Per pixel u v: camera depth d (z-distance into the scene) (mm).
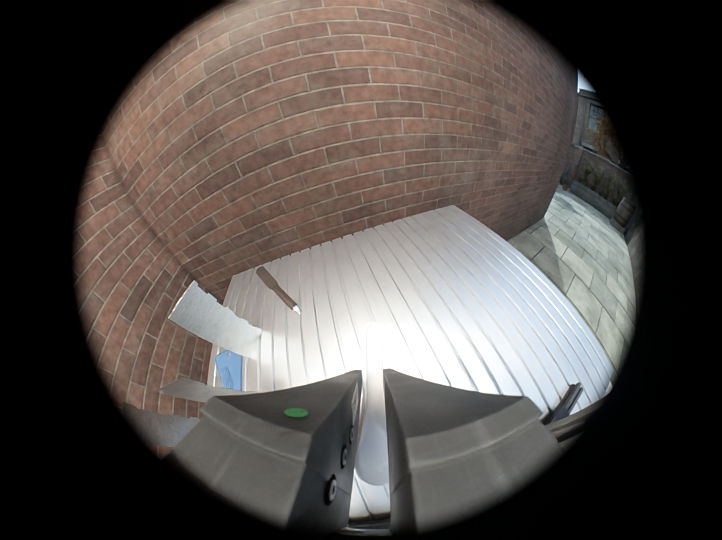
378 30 175
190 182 330
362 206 643
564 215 1491
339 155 478
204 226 453
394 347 301
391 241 566
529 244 1284
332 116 380
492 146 565
